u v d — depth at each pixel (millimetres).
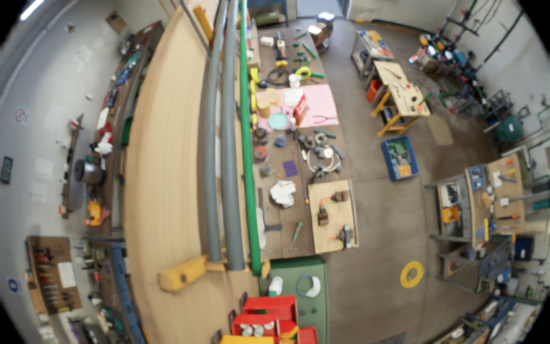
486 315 856
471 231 1029
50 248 809
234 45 541
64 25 622
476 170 1041
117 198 2139
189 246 436
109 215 1426
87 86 1474
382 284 1732
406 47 2405
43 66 594
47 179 941
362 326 1627
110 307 1138
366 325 1622
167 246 346
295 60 1436
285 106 1370
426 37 1820
